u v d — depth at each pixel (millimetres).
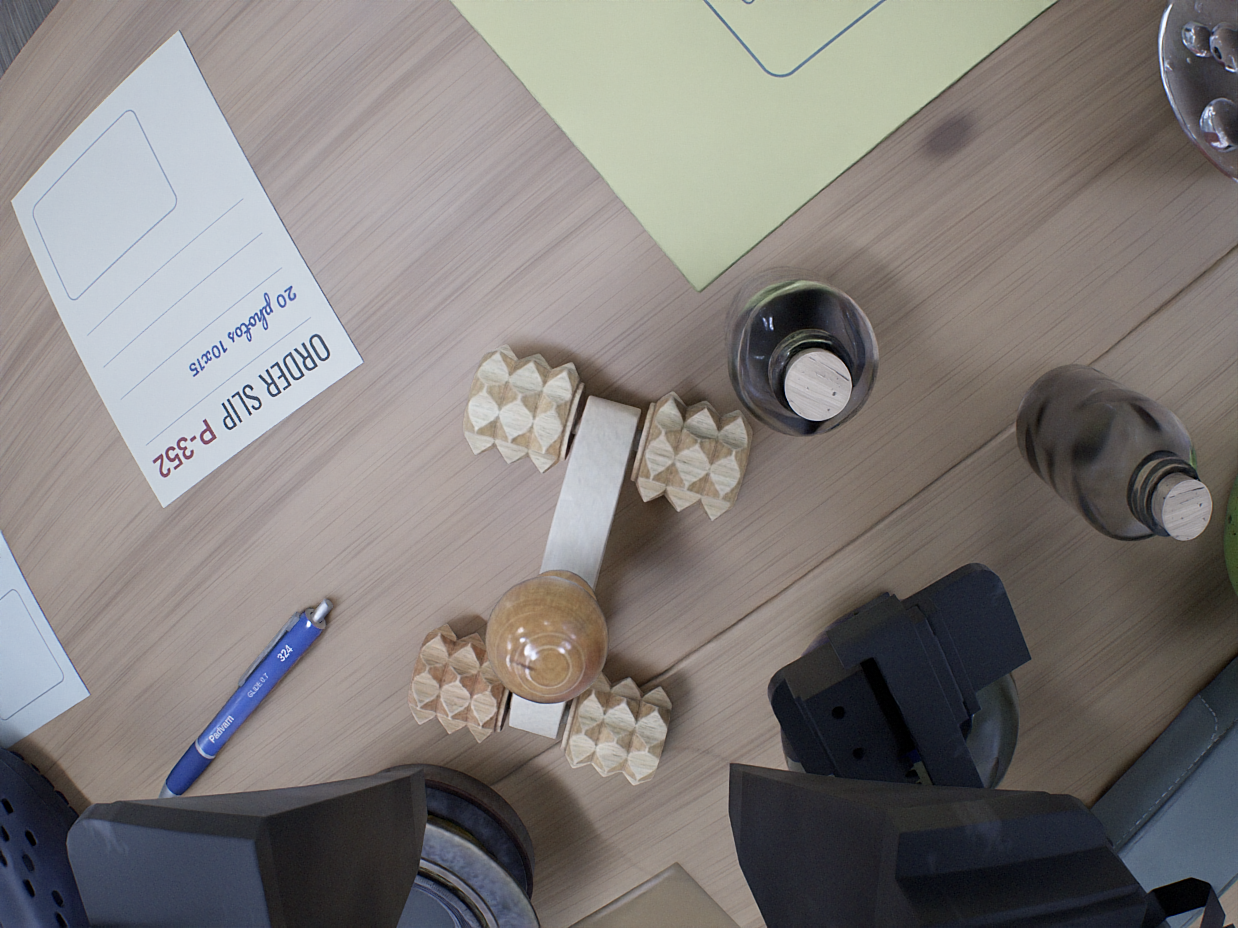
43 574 372
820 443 338
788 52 306
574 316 334
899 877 113
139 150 328
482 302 335
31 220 336
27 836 388
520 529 352
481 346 338
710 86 311
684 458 311
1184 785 319
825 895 137
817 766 242
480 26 310
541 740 371
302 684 373
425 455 348
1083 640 349
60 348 348
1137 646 348
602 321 334
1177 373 324
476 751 374
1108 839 229
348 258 334
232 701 367
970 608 235
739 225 321
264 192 329
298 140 325
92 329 345
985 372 329
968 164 313
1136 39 297
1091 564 342
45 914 343
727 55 308
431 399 343
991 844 114
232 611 368
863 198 319
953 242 320
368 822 150
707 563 351
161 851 108
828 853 136
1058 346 325
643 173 319
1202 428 327
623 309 332
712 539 348
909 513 342
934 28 301
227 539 361
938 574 346
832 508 343
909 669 215
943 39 301
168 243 335
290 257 334
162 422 351
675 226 322
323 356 341
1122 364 325
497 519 352
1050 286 321
